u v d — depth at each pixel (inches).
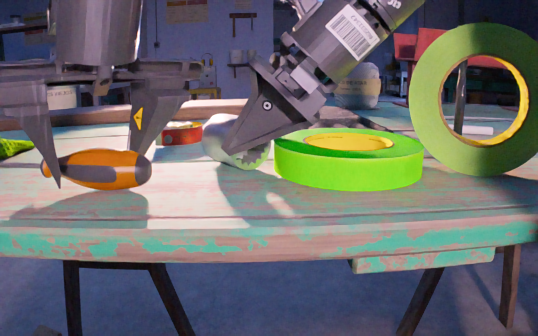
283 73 9.02
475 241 8.29
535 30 201.10
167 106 9.96
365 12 10.00
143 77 10.07
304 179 10.82
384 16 9.74
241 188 10.59
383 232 8.06
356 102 29.31
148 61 9.90
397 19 9.99
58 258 7.96
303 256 8.14
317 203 9.40
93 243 7.83
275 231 7.98
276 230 7.99
